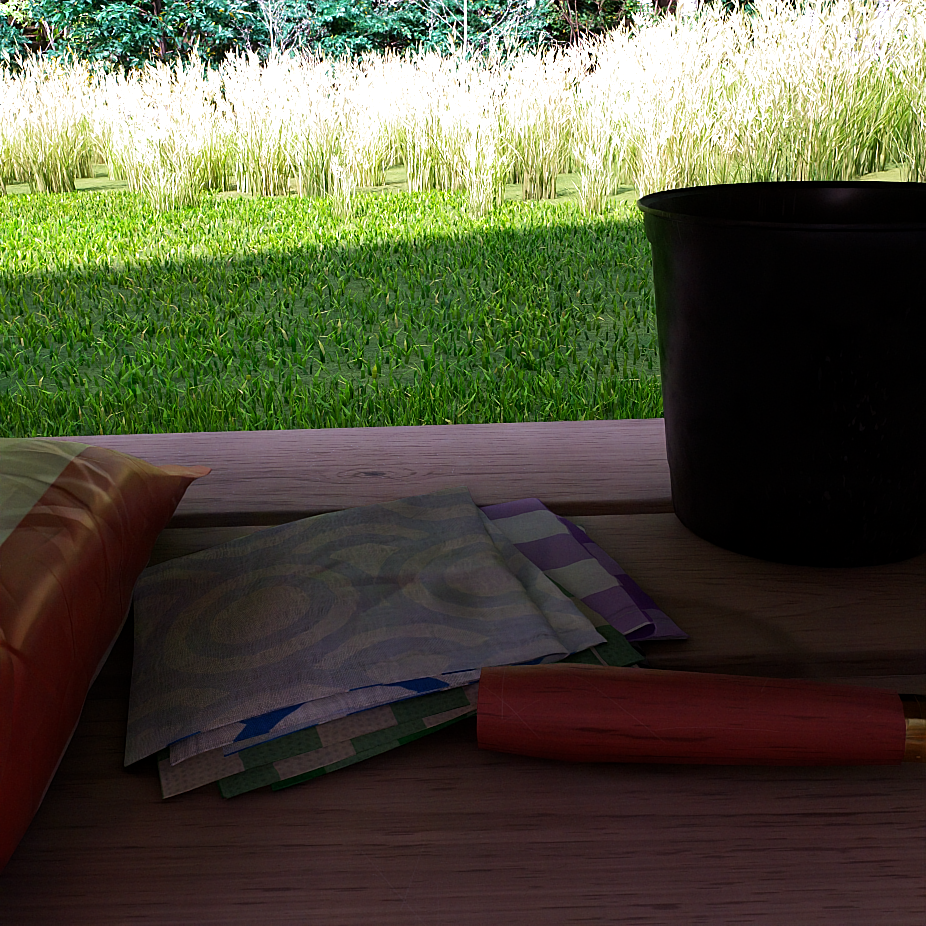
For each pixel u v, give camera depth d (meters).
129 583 0.380
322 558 0.398
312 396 1.366
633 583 0.399
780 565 0.423
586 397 1.275
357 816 0.285
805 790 0.290
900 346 0.375
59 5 8.415
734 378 0.400
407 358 1.526
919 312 0.370
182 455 0.572
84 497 0.341
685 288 0.407
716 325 0.398
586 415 1.213
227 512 0.494
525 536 0.432
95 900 0.258
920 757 0.284
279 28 9.084
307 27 9.177
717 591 0.403
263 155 4.095
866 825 0.276
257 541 0.417
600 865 0.265
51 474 0.345
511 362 1.498
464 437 0.587
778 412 0.395
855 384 0.381
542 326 1.666
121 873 0.267
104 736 0.324
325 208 3.439
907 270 0.362
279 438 0.595
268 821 0.284
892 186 0.480
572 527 0.441
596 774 0.299
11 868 0.270
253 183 4.054
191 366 1.538
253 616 0.364
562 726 0.290
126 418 1.283
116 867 0.269
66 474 0.348
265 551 0.408
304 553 0.403
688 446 0.434
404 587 0.374
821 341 0.377
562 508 0.493
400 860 0.268
